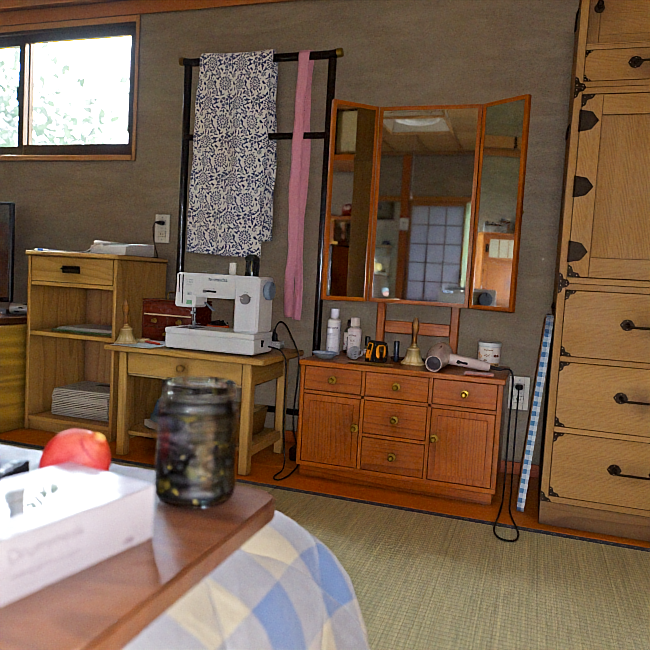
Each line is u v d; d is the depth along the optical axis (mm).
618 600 1421
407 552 1610
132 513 575
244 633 554
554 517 1846
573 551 1676
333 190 2254
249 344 2129
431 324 2304
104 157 2824
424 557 1586
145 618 483
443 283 2256
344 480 2140
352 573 1477
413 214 2277
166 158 2743
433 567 1533
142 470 795
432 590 1417
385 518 1833
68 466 635
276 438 2395
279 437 2423
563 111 2236
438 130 2235
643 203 1732
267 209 2561
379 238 2321
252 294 2141
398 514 1871
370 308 2491
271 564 662
